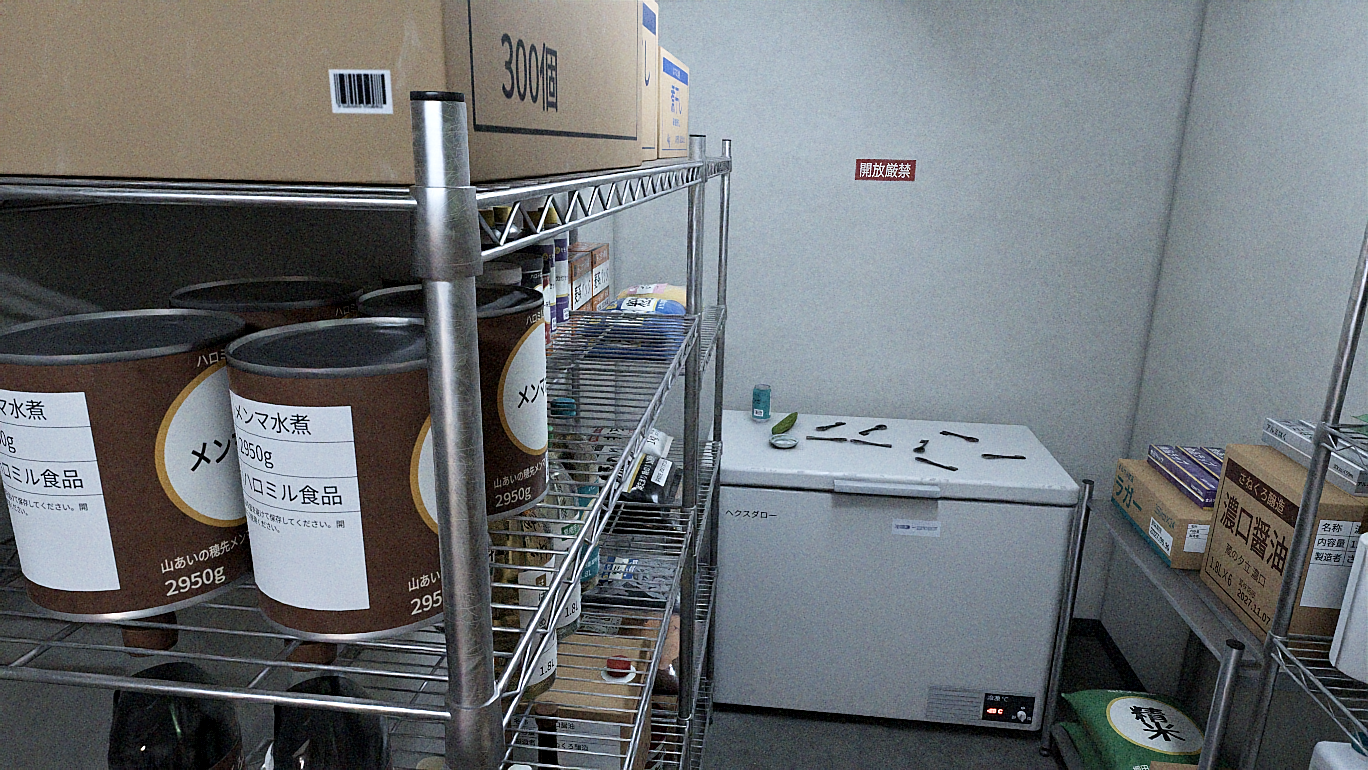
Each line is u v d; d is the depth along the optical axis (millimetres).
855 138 2893
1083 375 3020
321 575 521
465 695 470
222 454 573
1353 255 1916
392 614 537
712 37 2859
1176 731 2262
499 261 1162
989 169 2870
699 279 1577
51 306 715
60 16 443
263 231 1002
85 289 749
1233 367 2396
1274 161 2245
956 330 3029
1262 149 2305
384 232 1305
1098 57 2740
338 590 523
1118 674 3049
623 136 861
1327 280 2003
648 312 1770
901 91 2836
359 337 578
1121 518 2256
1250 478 1755
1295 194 2145
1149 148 2795
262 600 551
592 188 2693
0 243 666
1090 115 2789
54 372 505
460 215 399
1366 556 1375
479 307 696
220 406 567
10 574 674
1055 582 2526
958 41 2775
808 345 3106
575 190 624
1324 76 2052
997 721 2672
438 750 1632
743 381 3171
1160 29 2698
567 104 647
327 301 705
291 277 811
